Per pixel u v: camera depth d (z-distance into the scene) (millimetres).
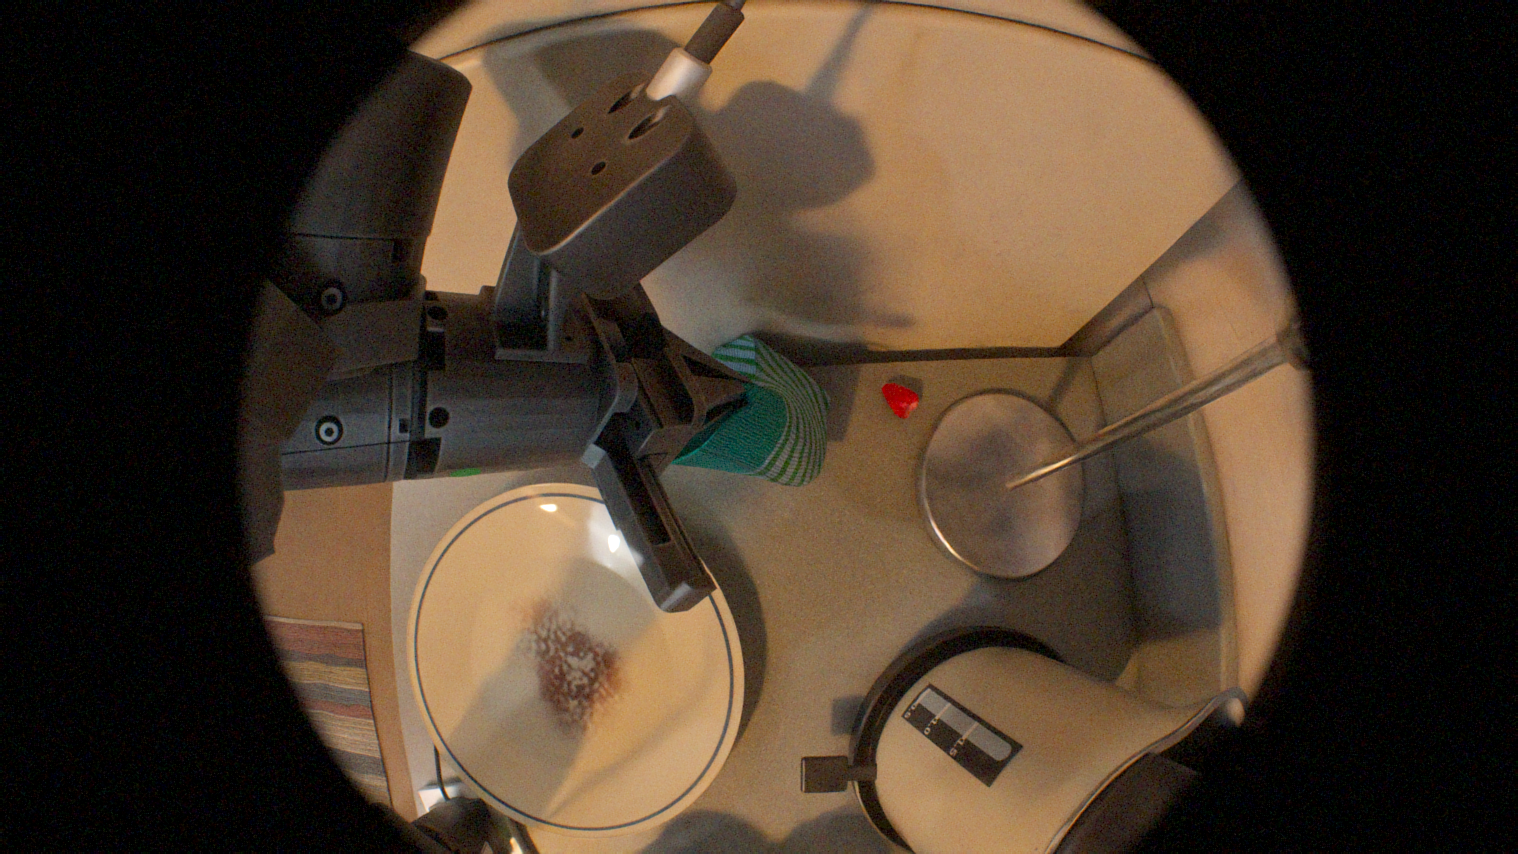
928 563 353
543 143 109
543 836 290
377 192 76
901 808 232
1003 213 244
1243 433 247
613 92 105
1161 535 314
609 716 314
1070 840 117
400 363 103
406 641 325
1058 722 176
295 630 1119
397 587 336
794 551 354
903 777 239
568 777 298
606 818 281
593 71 145
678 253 267
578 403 146
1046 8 120
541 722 310
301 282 71
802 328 369
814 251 276
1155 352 309
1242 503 250
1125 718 156
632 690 320
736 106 173
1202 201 212
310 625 1130
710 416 229
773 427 260
